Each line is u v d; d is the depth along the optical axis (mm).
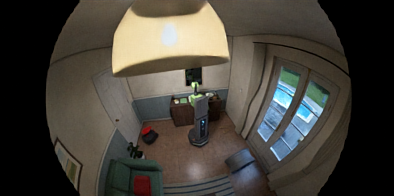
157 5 86
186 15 103
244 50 1736
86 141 487
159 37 103
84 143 434
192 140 1964
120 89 1669
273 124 1258
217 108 2582
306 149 493
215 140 2209
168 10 91
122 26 90
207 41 134
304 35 358
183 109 2345
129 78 1975
